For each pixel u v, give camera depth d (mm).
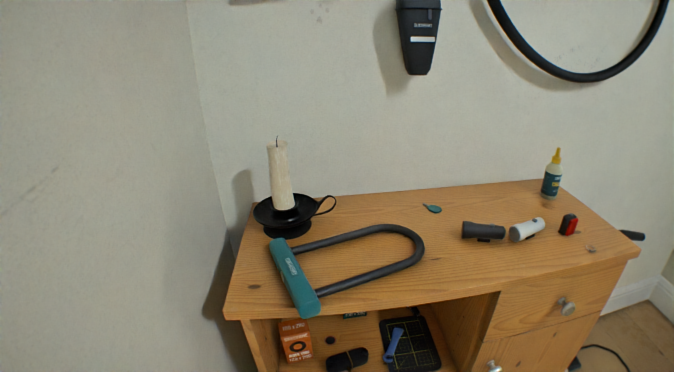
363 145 761
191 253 579
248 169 765
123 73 375
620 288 1138
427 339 769
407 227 654
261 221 638
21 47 202
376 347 765
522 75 708
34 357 193
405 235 622
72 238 268
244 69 663
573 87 728
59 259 246
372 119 735
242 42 637
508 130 771
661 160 859
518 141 786
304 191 802
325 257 582
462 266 534
